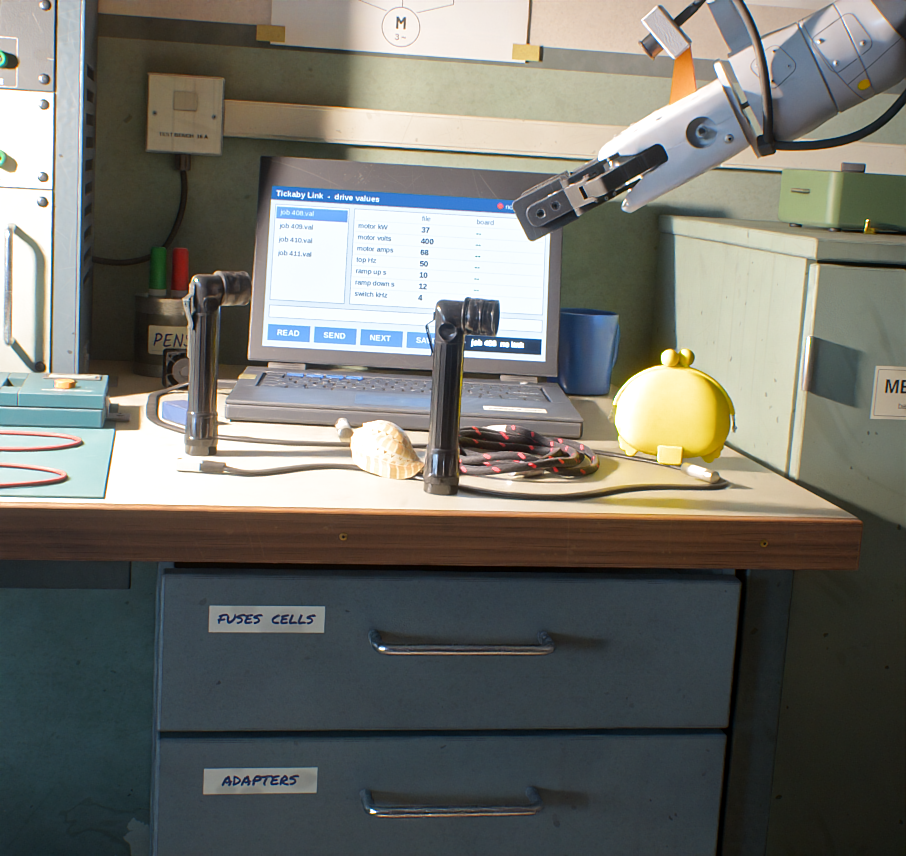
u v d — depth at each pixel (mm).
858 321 1459
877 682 1532
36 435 1317
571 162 1863
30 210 1470
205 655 1150
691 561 1174
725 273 1670
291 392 1514
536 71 1836
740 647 1250
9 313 1451
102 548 1094
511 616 1186
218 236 1806
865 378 1471
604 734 1221
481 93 1829
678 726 1228
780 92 1060
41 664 1862
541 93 1842
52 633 1857
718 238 1682
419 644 1141
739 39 1102
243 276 1283
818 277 1444
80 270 1500
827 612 1508
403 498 1175
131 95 1761
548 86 1842
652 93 1865
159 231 1794
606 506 1190
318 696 1171
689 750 1233
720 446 1371
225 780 1170
